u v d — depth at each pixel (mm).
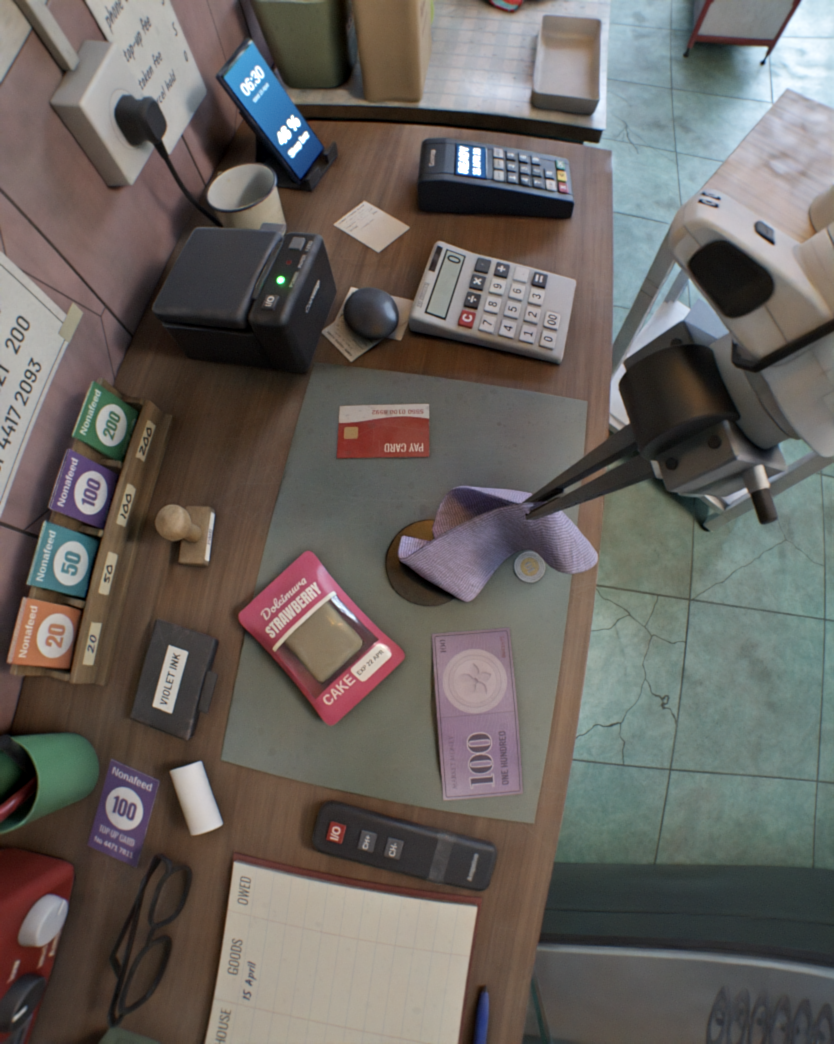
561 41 670
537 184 536
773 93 1684
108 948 383
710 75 1719
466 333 508
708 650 1161
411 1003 361
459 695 431
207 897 394
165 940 372
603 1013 545
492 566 437
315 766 423
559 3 703
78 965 380
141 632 458
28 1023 354
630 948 564
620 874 791
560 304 519
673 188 1547
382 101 641
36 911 341
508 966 373
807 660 1141
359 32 548
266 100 510
